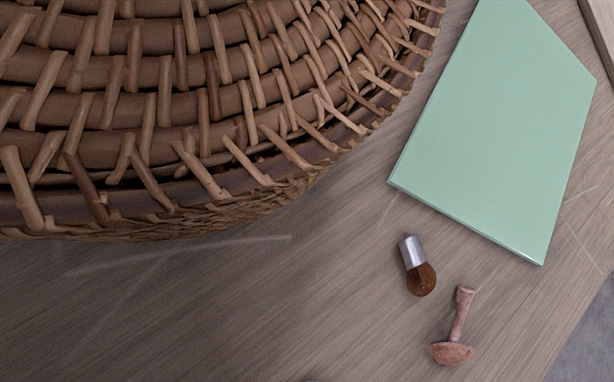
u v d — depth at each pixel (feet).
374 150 0.949
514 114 1.246
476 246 1.132
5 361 0.550
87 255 0.612
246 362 0.738
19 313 0.562
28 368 0.563
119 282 0.634
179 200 0.296
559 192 1.362
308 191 0.839
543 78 1.360
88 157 0.265
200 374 0.691
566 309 1.376
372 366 0.898
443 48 1.117
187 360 0.681
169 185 0.300
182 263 0.689
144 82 0.285
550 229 1.312
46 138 0.252
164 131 0.292
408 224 0.992
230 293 0.731
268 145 0.340
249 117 0.327
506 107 1.225
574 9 1.579
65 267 0.596
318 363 0.822
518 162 1.238
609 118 1.682
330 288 0.852
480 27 1.181
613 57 1.659
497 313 1.163
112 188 0.275
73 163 0.258
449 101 1.077
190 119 0.303
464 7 1.185
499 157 1.185
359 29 0.399
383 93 0.416
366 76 0.402
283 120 0.346
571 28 1.553
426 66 1.073
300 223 0.823
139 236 0.448
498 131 1.192
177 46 0.297
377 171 0.949
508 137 1.219
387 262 0.945
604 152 1.631
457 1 1.168
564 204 1.422
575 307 1.411
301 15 0.361
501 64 1.227
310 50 0.364
